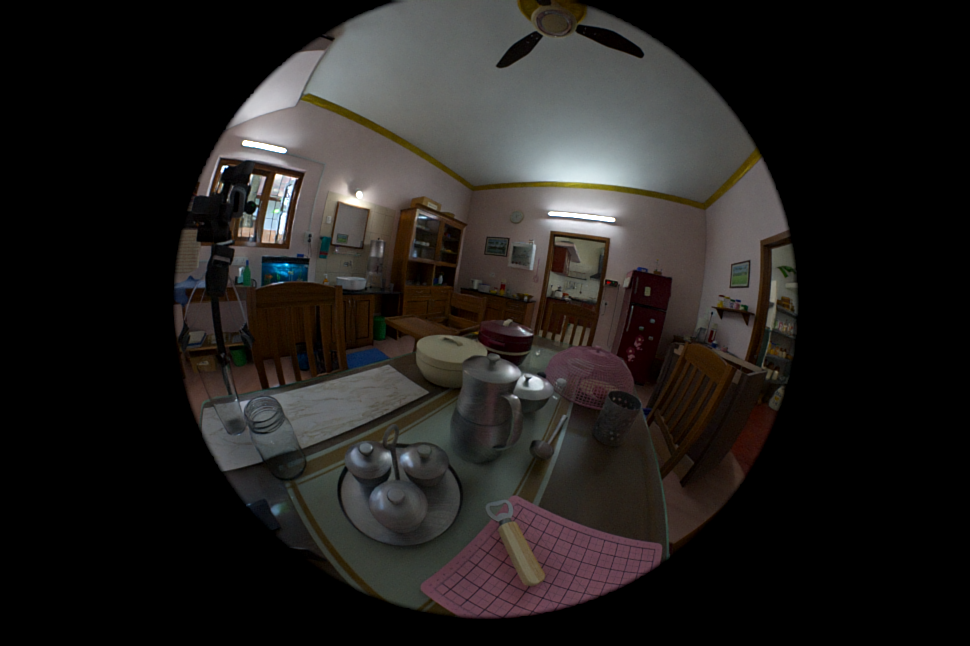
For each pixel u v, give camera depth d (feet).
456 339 2.068
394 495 0.504
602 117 4.424
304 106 3.196
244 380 2.727
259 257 4.037
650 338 6.897
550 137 6.529
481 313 4.629
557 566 0.339
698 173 4.398
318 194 5.433
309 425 0.877
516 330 2.573
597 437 1.264
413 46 2.388
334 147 5.183
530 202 11.616
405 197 9.167
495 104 5.113
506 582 0.282
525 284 12.122
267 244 4.351
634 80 2.325
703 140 2.748
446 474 0.893
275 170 3.678
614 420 1.175
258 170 3.131
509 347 2.445
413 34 1.933
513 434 0.854
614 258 9.388
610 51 1.739
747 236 2.985
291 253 5.150
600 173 8.126
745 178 2.277
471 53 2.837
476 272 13.847
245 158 2.310
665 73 1.470
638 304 7.210
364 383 1.585
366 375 1.722
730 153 2.213
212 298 0.882
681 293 7.468
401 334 9.402
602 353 2.209
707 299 6.139
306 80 2.002
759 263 2.445
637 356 7.216
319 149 4.694
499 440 1.012
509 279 12.639
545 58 2.707
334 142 5.079
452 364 1.752
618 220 9.063
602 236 9.629
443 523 0.575
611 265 9.503
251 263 3.794
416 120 6.178
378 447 0.777
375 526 0.456
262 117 2.007
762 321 2.332
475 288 12.572
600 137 5.524
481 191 13.356
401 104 5.044
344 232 6.880
